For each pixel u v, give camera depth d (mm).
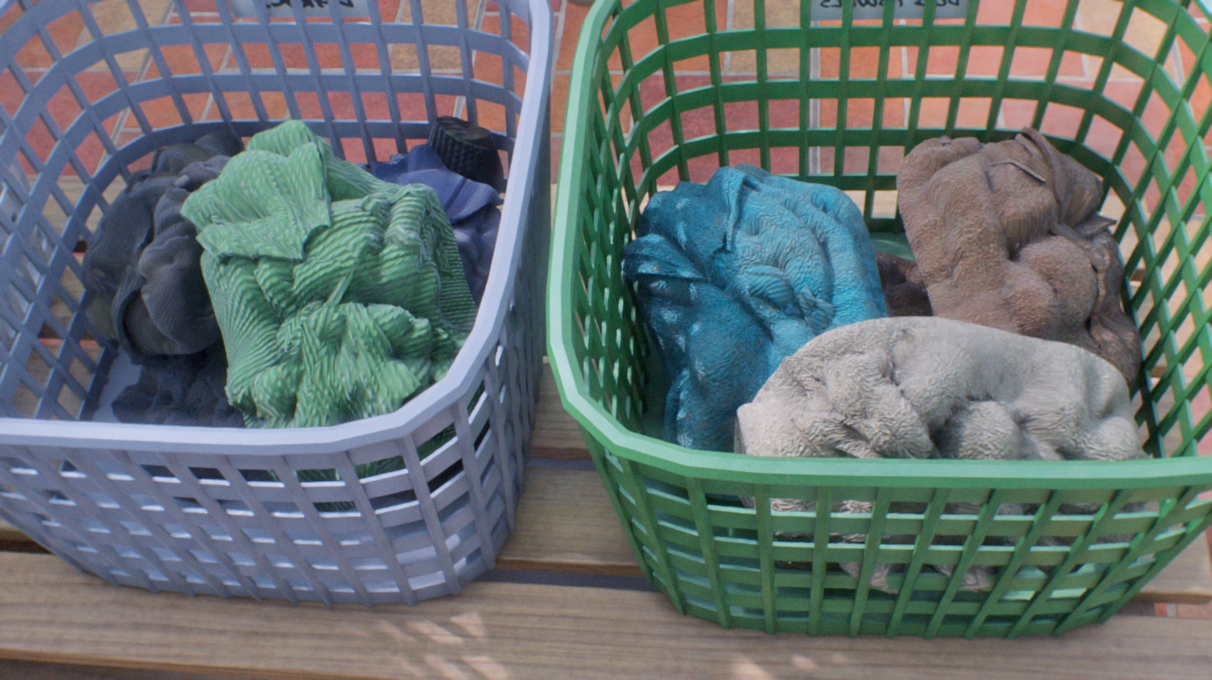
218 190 798
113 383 1013
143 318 864
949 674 837
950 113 943
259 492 727
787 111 1628
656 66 904
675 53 905
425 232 810
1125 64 873
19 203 1010
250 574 857
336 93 1710
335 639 883
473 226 920
